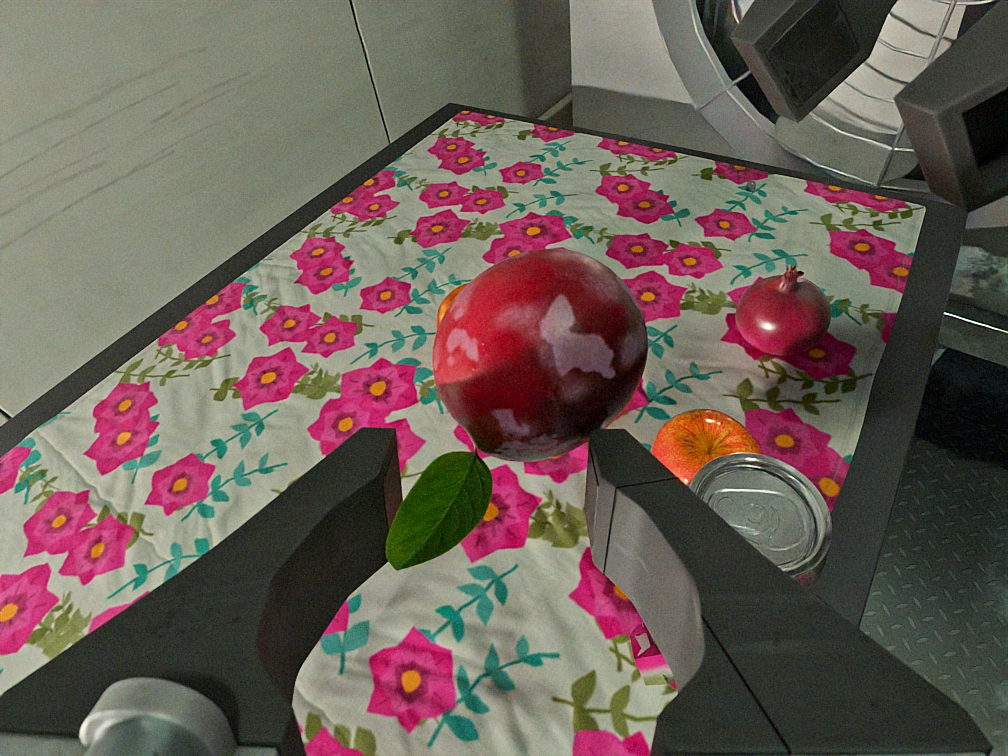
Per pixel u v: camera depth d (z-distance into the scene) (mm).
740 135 890
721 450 386
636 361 132
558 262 131
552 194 725
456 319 135
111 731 60
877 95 692
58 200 701
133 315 837
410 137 884
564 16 1438
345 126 1020
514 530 428
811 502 239
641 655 349
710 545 100
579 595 390
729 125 886
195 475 499
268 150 914
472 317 131
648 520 108
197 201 851
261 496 476
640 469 122
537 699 351
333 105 982
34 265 706
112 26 675
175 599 89
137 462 517
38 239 699
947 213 611
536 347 123
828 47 119
